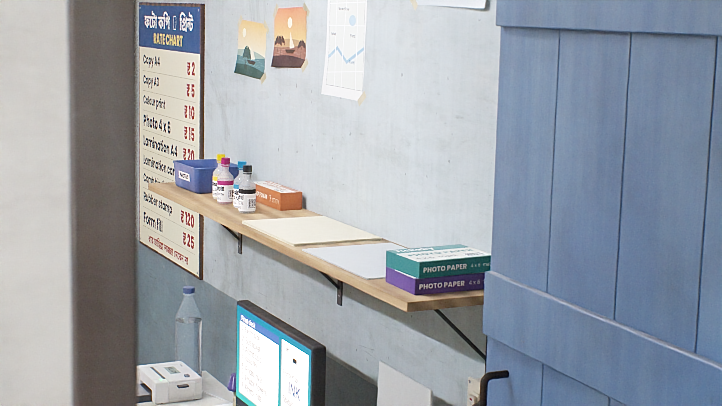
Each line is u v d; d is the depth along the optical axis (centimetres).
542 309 174.8
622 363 157.7
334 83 287.1
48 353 62.8
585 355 165.3
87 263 62.6
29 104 60.5
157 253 414.4
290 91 310.8
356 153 279.0
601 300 163.8
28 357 62.3
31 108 60.5
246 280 344.6
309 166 302.5
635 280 156.8
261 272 334.2
